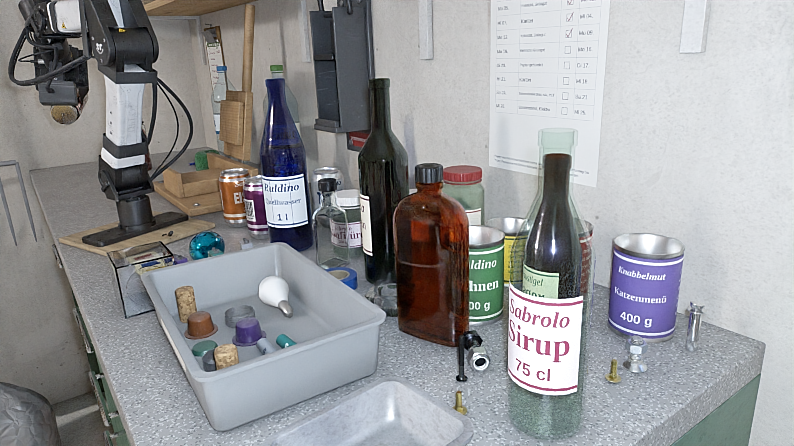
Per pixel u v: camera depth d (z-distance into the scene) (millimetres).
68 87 1150
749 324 637
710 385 554
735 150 610
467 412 528
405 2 1022
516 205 899
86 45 942
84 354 2140
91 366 2128
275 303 736
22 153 1880
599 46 718
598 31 714
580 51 742
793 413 618
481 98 913
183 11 1774
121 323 741
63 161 1956
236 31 1724
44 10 1047
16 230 1919
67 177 1731
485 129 921
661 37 651
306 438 461
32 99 1863
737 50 588
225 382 495
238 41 1728
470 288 676
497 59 866
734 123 605
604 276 788
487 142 923
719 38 600
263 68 1614
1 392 1606
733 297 646
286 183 933
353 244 927
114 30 924
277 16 1468
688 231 673
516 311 467
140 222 1086
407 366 609
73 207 1361
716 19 598
